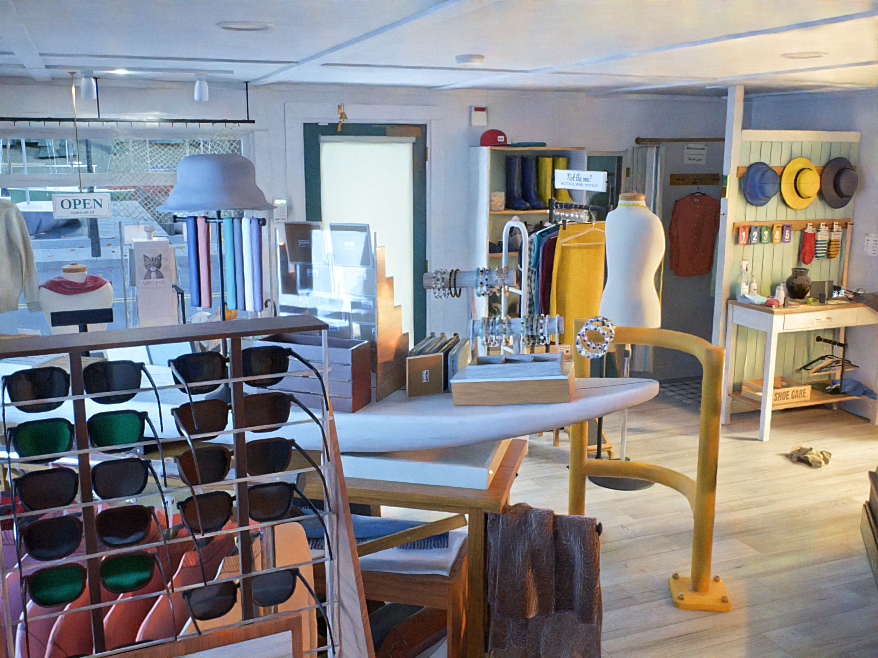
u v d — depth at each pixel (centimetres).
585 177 506.9
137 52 370.8
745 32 304.6
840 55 377.2
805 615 348.5
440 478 198.9
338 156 575.4
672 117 664.9
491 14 265.8
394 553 218.1
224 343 204.0
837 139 587.5
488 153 579.4
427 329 623.0
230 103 544.9
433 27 294.6
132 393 95.1
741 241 568.8
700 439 348.1
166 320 330.0
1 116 498.4
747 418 604.6
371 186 587.3
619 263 462.1
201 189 187.5
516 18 273.9
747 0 239.1
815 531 425.5
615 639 331.7
